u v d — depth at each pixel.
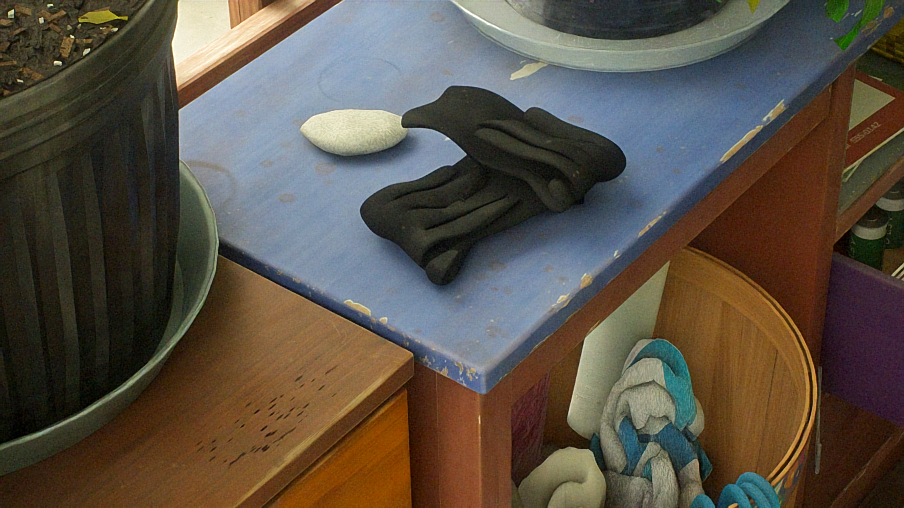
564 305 1.380
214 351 1.346
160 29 1.196
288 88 1.570
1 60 1.207
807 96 1.570
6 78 1.191
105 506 1.242
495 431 1.410
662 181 1.475
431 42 1.614
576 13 1.592
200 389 1.318
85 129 1.150
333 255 1.418
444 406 1.402
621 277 1.485
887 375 1.829
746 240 1.805
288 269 1.407
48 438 1.244
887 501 2.143
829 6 1.521
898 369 1.817
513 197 1.418
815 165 1.713
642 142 1.510
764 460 1.839
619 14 1.585
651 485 1.742
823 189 1.721
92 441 1.284
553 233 1.432
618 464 1.761
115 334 1.274
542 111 1.463
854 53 1.611
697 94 1.555
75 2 1.262
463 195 1.432
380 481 1.379
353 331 1.358
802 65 1.582
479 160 1.422
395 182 1.479
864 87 1.893
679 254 1.825
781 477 1.609
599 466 1.790
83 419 1.252
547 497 1.677
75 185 1.174
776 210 1.765
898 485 2.161
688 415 1.747
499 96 1.479
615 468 1.770
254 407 1.305
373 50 1.607
